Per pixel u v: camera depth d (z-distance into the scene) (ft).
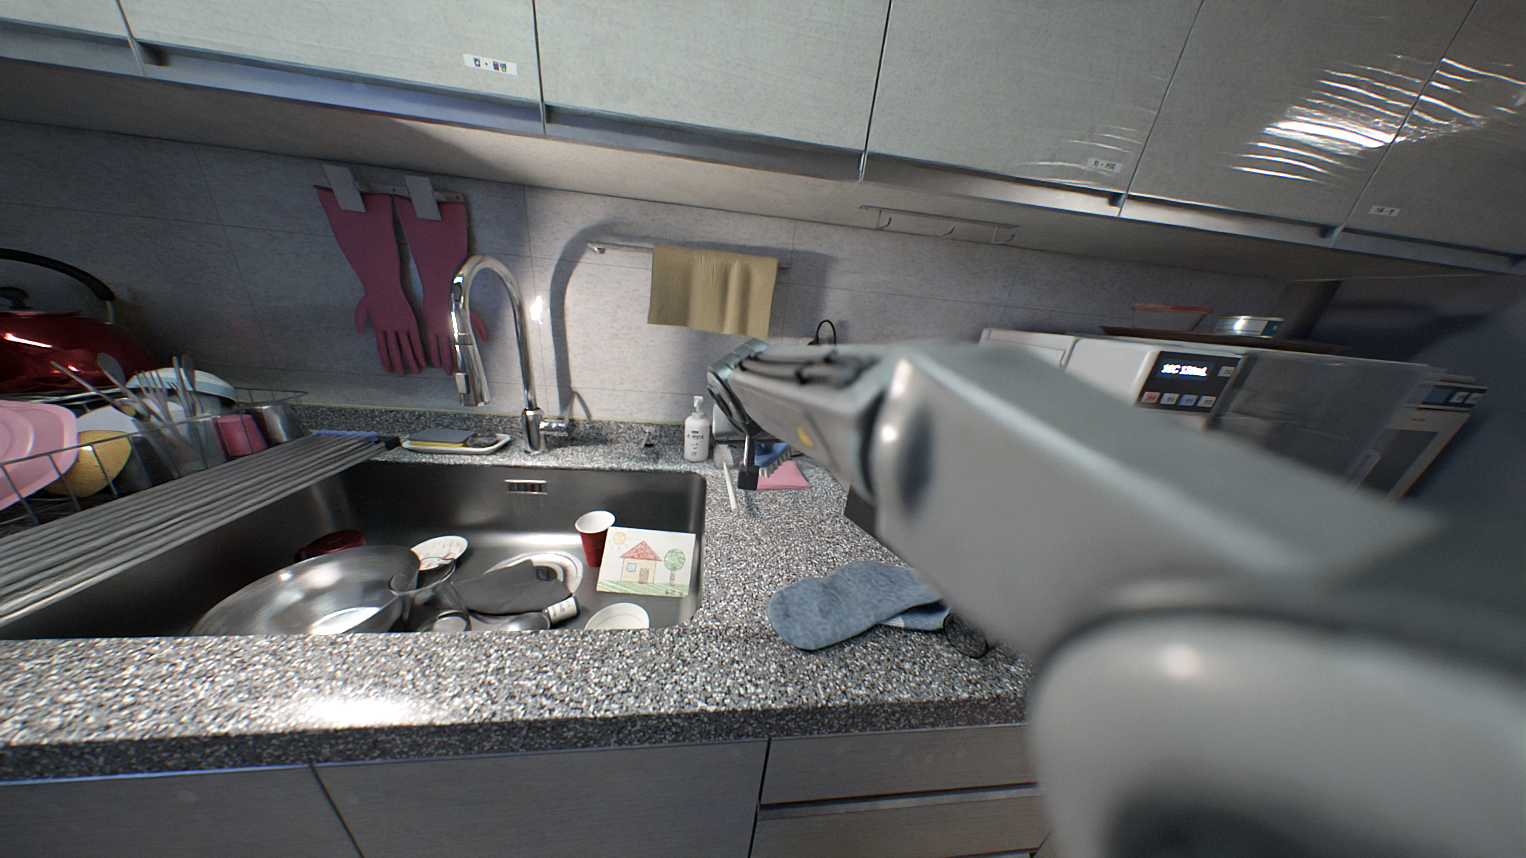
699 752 1.331
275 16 1.343
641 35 1.462
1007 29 1.572
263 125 1.783
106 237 2.305
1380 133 1.882
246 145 2.130
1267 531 0.187
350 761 1.074
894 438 0.381
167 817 1.176
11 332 1.965
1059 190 1.873
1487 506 2.527
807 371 0.568
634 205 2.526
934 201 1.969
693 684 1.228
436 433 2.705
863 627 1.475
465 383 1.920
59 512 1.644
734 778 1.413
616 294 2.720
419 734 1.062
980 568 0.323
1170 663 0.174
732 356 1.102
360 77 1.433
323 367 2.701
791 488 2.617
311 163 2.274
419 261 2.457
